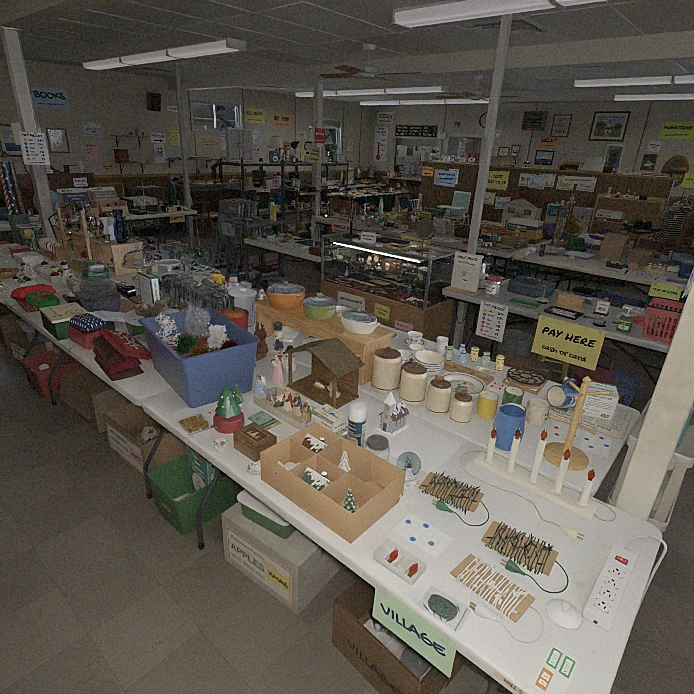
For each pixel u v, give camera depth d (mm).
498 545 1337
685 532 2441
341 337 2205
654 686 1726
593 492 1596
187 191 7308
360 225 6498
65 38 5375
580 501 1485
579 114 9853
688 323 1317
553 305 3486
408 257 3922
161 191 9393
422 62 5466
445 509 1460
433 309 4038
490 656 1059
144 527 2325
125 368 2152
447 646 1120
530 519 1457
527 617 1151
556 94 8642
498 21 3840
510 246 5535
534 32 4109
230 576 2086
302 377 2267
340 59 5964
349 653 1747
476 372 2361
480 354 4439
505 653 1066
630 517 1482
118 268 3716
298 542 1931
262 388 2073
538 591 1220
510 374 2330
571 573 1276
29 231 4276
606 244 4985
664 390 1402
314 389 2142
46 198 4541
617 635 1117
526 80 7076
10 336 3891
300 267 7196
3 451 2826
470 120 11397
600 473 1680
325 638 1843
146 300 3029
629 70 5851
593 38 4290
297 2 3598
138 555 2170
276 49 5481
